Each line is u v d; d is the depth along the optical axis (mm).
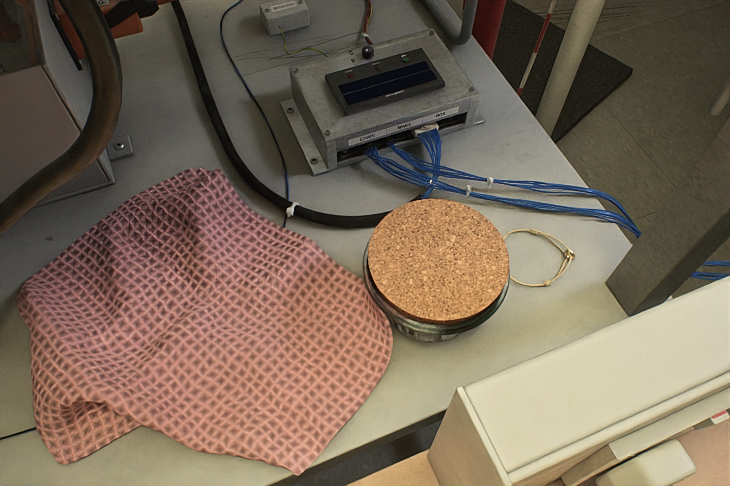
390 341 439
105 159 529
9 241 507
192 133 573
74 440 417
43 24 459
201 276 479
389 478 409
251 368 437
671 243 400
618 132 1647
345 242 509
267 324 462
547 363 295
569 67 962
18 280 487
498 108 594
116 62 128
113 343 450
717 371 294
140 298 471
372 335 456
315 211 515
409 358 455
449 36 638
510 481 266
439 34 652
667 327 306
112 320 457
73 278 485
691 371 294
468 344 461
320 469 431
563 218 524
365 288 473
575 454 274
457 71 559
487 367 451
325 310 473
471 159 559
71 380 404
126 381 417
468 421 286
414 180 527
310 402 426
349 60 566
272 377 433
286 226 517
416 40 582
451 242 432
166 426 405
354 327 465
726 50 1828
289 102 592
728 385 306
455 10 1918
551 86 1009
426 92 545
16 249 503
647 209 1510
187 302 475
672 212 389
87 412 424
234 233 508
